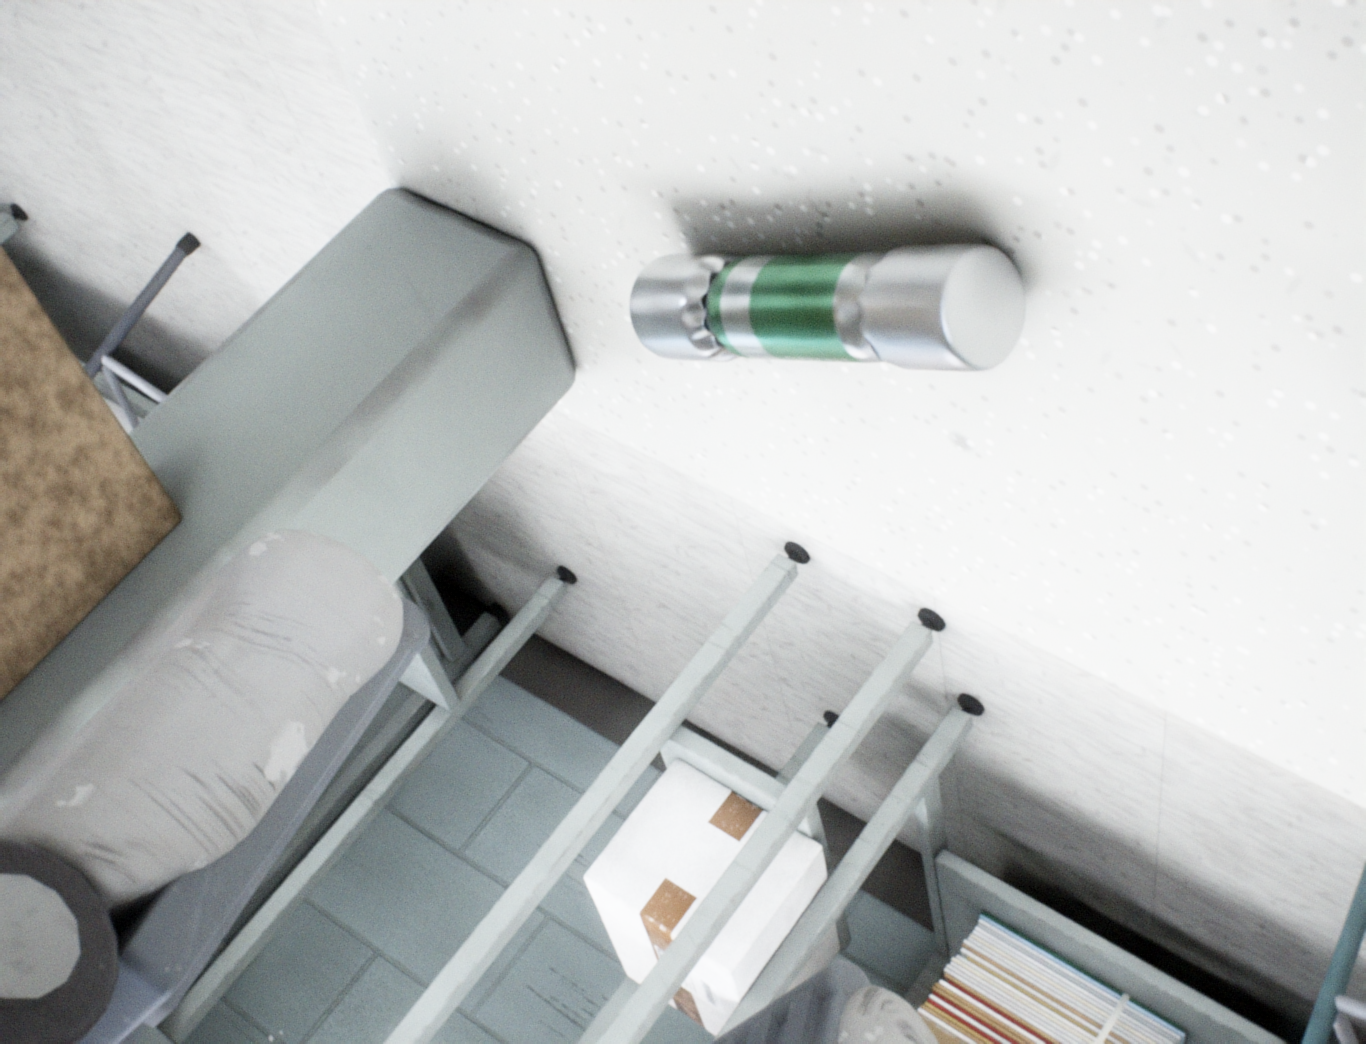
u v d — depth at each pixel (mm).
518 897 2080
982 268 186
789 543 2308
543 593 2867
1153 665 233
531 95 224
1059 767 2315
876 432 233
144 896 97
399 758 2730
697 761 2202
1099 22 158
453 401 249
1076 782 2316
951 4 167
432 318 245
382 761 3115
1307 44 146
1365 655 203
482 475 262
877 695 2156
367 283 251
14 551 210
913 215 194
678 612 2731
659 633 2846
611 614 2916
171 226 2850
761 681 2729
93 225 3077
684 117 207
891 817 2240
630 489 2503
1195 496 200
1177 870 2324
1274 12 145
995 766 2434
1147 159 166
